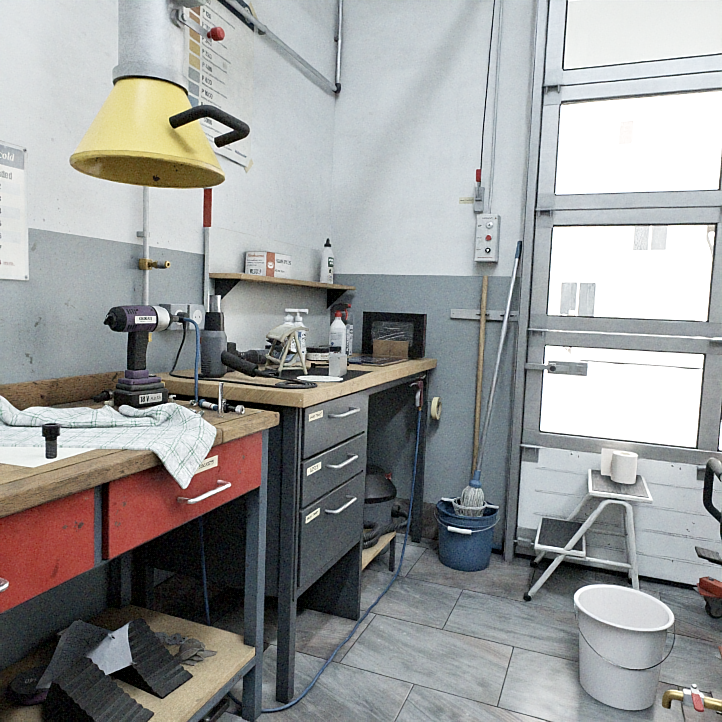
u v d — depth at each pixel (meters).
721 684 1.900
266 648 2.006
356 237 3.058
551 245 2.664
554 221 2.649
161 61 1.174
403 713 1.707
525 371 2.787
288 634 1.707
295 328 2.008
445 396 2.939
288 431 1.664
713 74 2.391
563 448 2.700
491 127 2.775
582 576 2.645
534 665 1.964
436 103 2.862
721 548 2.492
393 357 2.788
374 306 3.046
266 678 1.843
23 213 1.473
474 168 2.816
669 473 2.546
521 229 2.755
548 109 2.627
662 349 2.524
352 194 3.051
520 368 2.694
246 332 2.385
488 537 2.652
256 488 1.591
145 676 1.434
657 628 1.711
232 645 1.632
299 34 2.675
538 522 2.762
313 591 2.255
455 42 2.811
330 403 1.831
